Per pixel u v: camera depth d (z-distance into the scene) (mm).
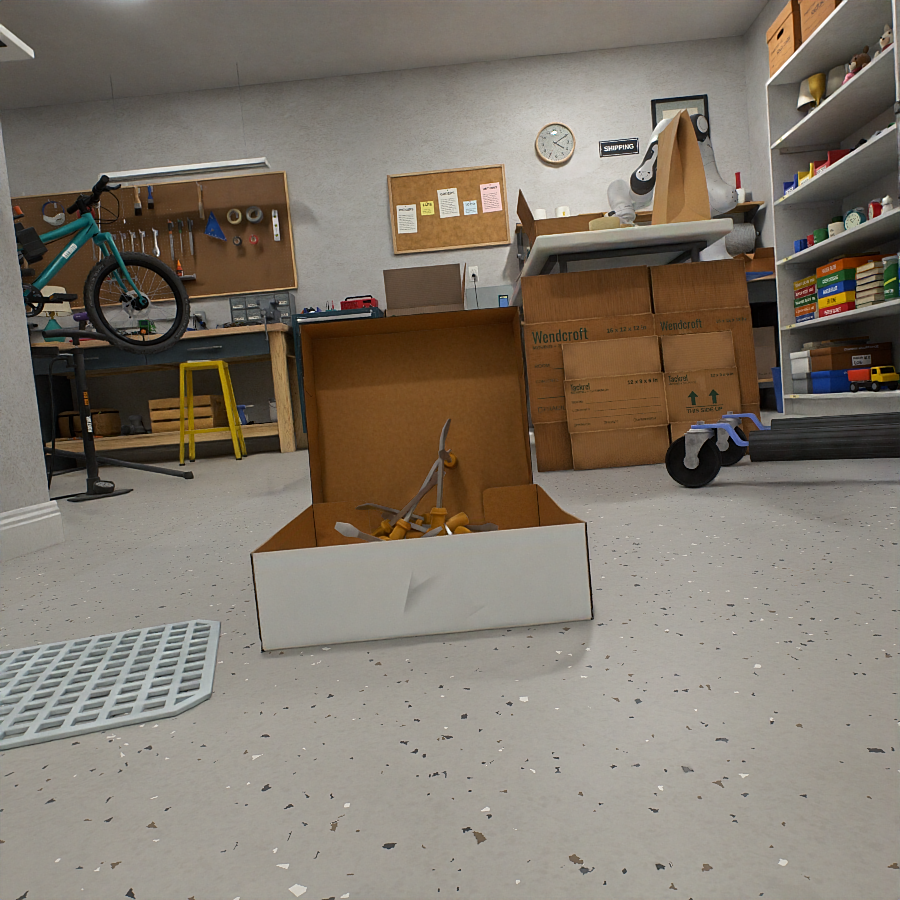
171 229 5259
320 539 1088
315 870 374
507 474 1212
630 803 409
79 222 3200
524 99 5215
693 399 2159
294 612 733
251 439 5439
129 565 1271
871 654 590
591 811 405
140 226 5316
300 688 626
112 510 2198
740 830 376
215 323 5383
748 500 1377
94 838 422
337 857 383
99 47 4559
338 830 408
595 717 520
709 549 1006
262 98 5253
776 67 3842
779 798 401
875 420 1725
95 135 5297
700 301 2197
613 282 2205
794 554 937
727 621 701
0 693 665
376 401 1220
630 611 759
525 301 2216
